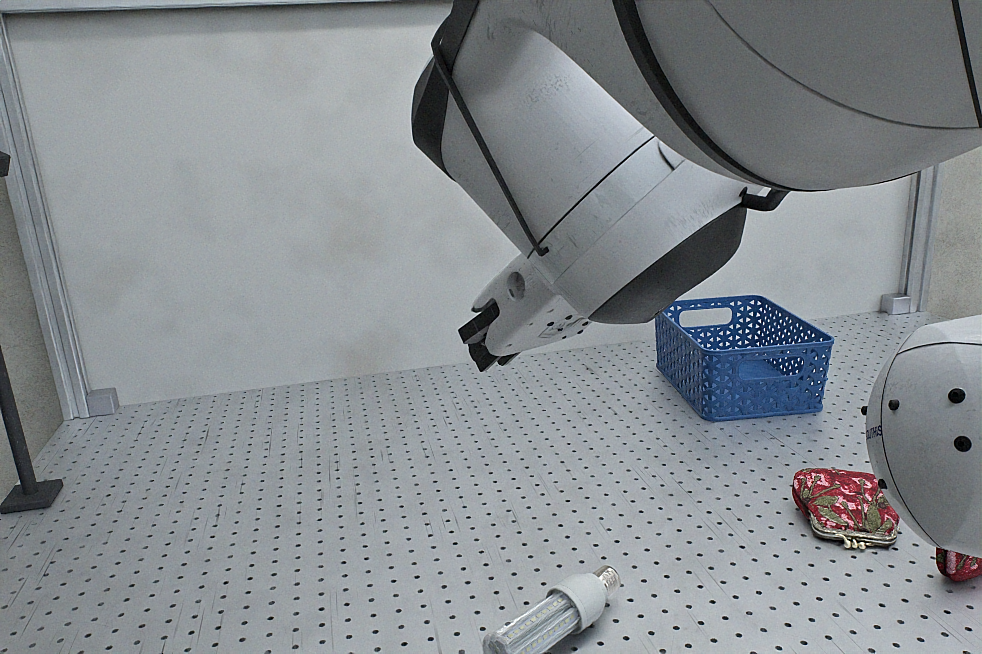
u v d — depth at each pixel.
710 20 0.145
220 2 1.147
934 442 0.293
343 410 1.258
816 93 0.142
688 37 0.155
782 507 0.910
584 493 0.965
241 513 0.963
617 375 1.342
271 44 1.215
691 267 0.370
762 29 0.136
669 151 0.368
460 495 0.977
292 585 0.816
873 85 0.133
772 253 1.520
